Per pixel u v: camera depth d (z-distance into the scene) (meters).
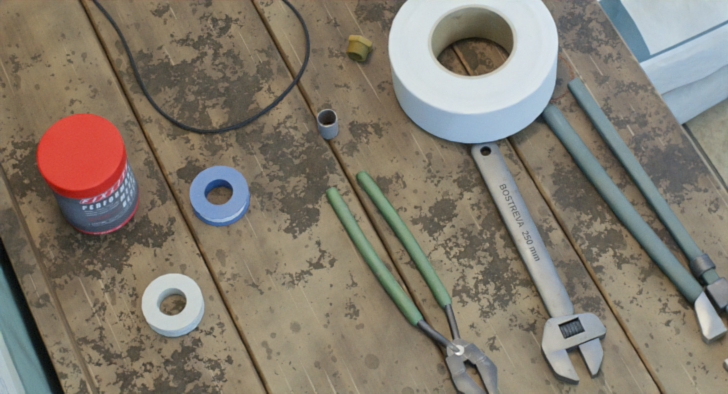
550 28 1.375
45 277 1.274
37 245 1.359
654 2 2.161
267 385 1.294
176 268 1.345
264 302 1.328
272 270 1.341
